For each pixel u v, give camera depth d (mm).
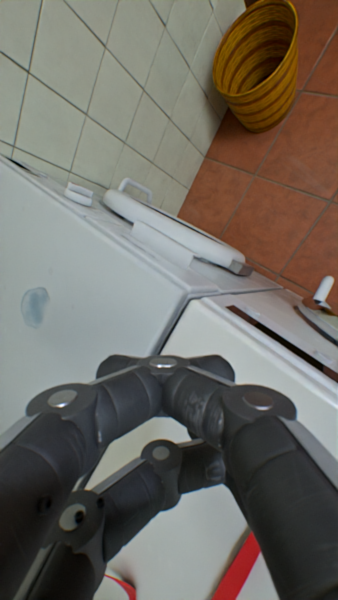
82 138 676
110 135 729
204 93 907
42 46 517
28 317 413
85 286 325
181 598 261
